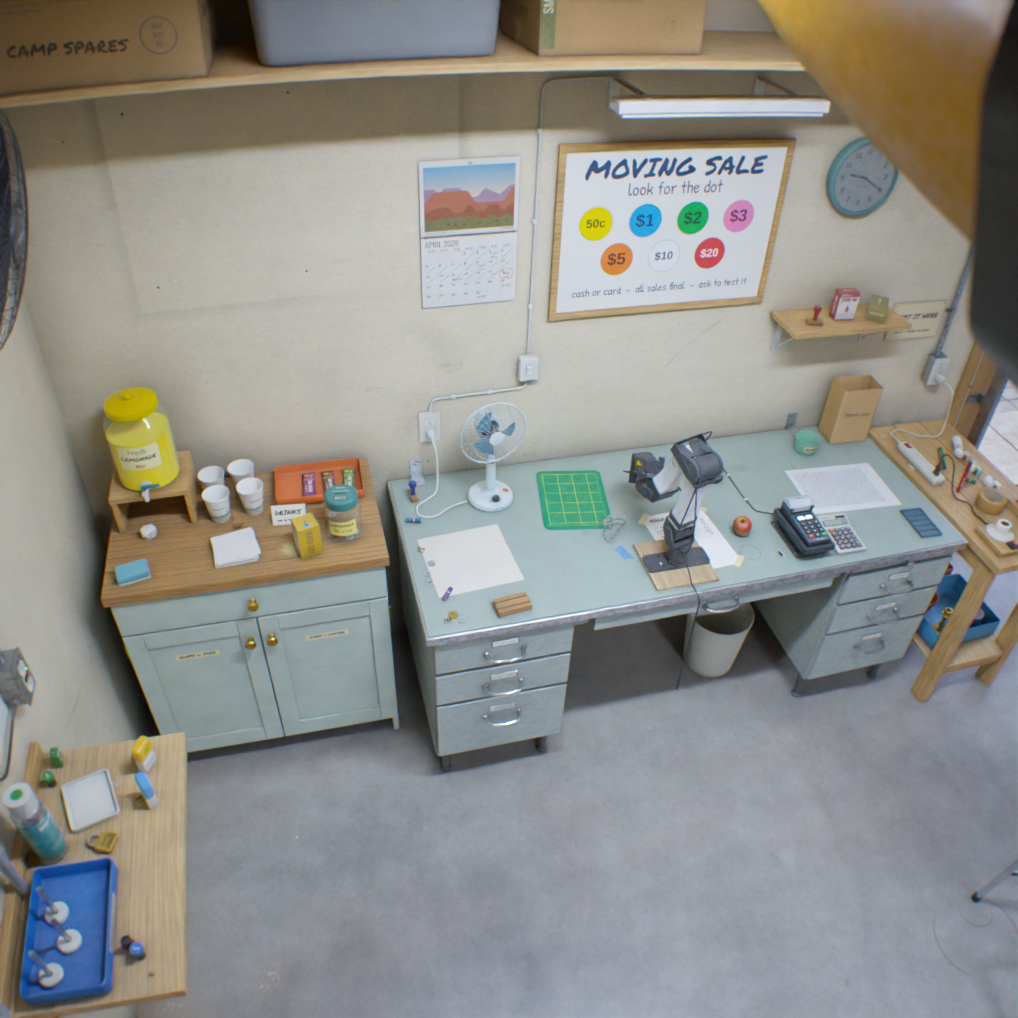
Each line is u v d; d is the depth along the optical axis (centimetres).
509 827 270.1
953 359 314.9
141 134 201.1
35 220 207.2
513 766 287.9
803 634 295.4
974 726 300.8
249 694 267.5
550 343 268.5
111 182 206.4
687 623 313.1
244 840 264.0
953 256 283.8
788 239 264.4
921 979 230.4
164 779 180.3
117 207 210.6
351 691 278.1
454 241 238.7
